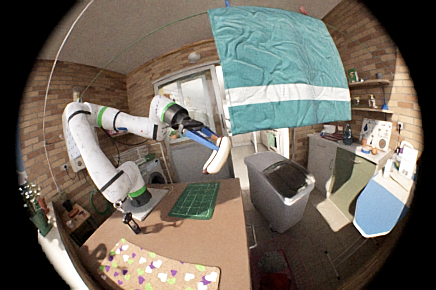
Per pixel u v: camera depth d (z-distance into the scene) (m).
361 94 0.543
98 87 0.976
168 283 0.140
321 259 0.404
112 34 0.494
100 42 0.470
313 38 0.167
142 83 1.614
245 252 0.242
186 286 0.139
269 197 0.948
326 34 0.141
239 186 0.606
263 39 0.198
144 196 0.530
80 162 0.610
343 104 0.207
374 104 0.367
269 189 0.928
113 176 0.326
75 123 0.205
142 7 0.369
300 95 0.222
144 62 1.474
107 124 0.394
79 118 0.222
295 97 0.226
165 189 0.692
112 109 0.409
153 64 1.510
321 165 1.191
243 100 0.245
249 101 0.246
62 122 0.440
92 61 0.649
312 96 0.223
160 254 0.243
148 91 1.651
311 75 0.212
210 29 1.110
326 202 1.009
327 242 0.527
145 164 1.502
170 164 1.970
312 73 0.212
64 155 0.481
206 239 0.313
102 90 1.072
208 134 0.448
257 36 0.197
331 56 0.168
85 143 0.246
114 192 0.307
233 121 0.259
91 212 0.693
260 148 3.946
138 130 0.467
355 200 0.517
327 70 0.195
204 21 0.913
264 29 0.186
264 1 0.518
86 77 0.690
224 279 0.164
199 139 0.366
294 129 1.562
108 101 1.237
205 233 0.340
